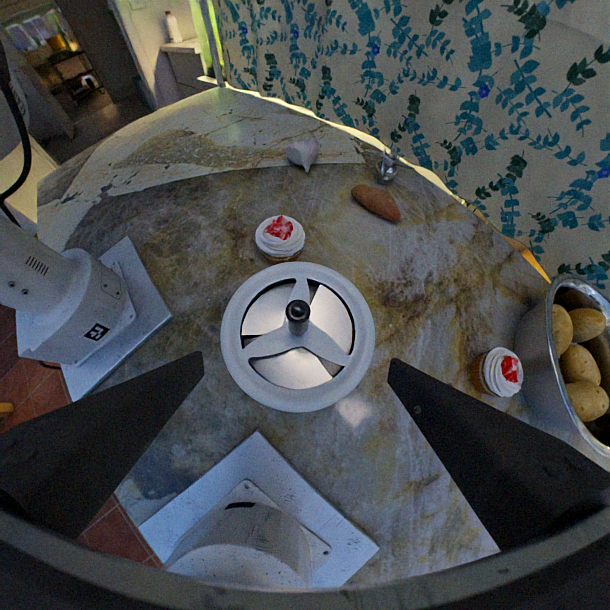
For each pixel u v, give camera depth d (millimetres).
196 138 450
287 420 224
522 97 189
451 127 312
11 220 134
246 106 529
